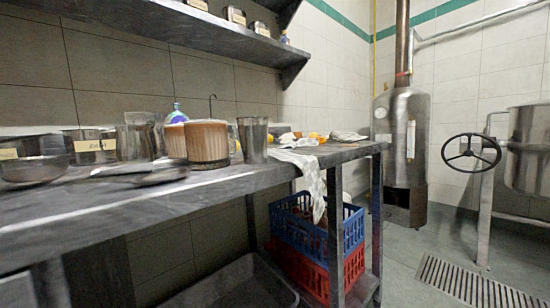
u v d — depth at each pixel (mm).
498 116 1395
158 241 762
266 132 381
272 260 978
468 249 1219
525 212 1347
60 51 564
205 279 780
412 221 1495
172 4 548
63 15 551
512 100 1336
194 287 749
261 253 1038
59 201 209
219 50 840
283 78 1168
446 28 1562
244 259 907
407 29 1552
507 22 1314
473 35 1447
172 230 796
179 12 566
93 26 609
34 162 330
